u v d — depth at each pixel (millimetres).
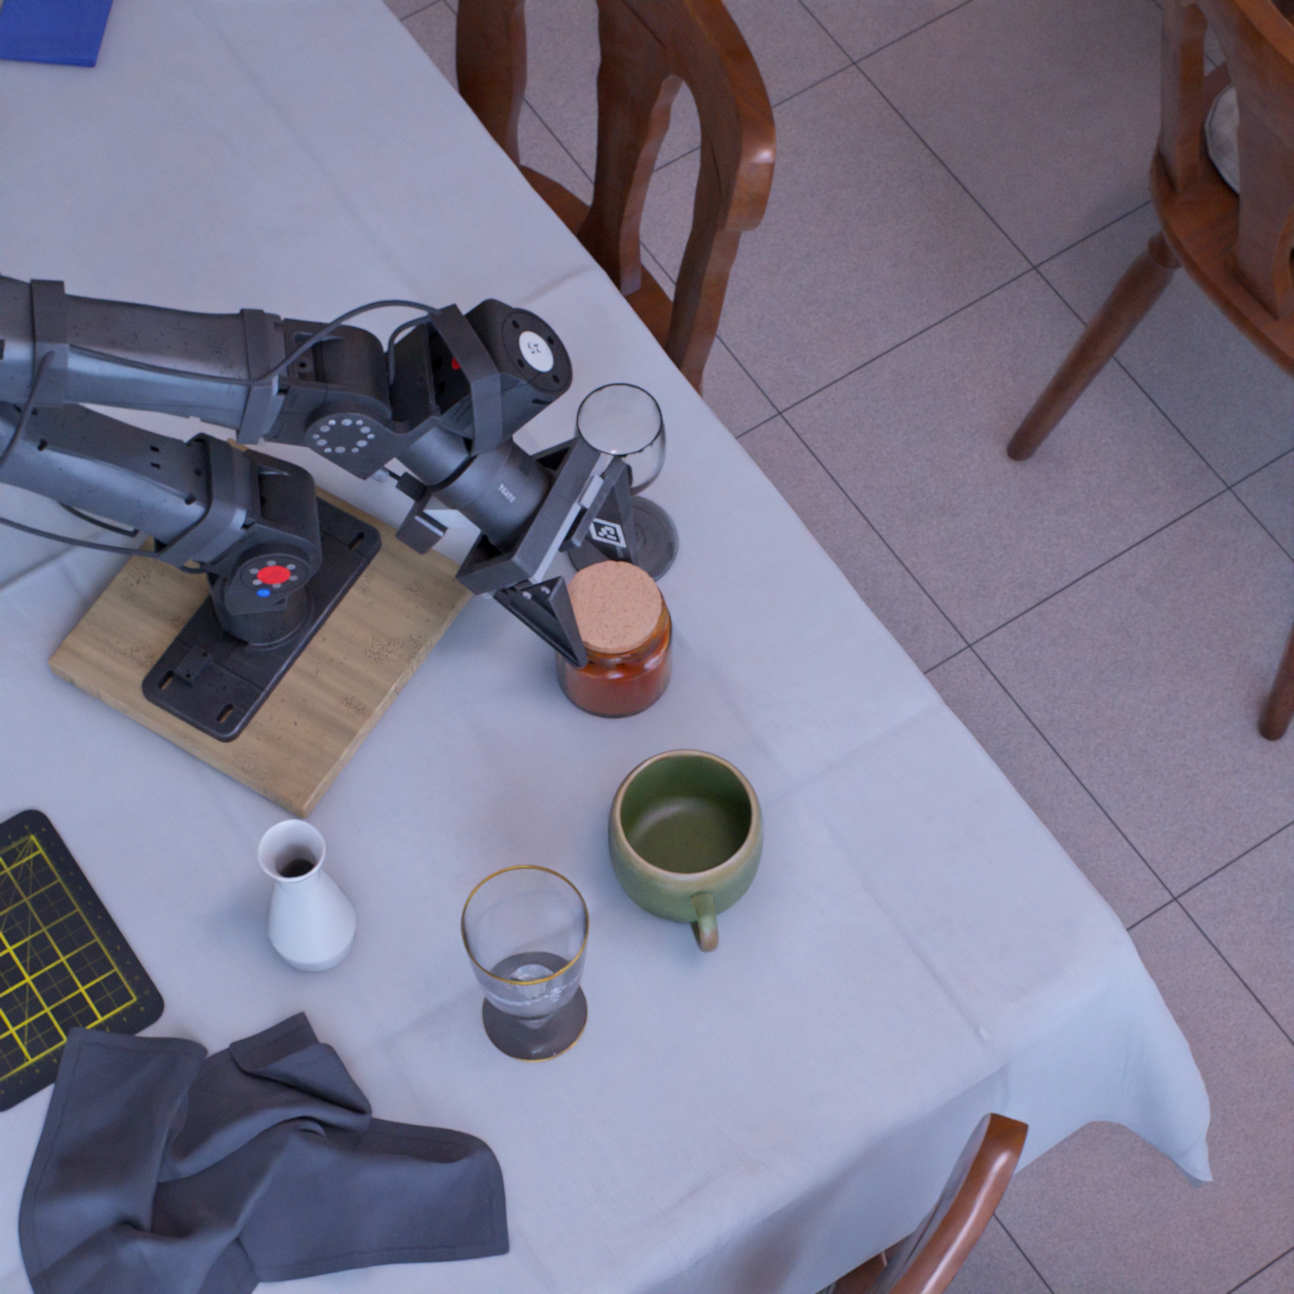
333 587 1911
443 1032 1804
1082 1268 2520
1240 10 2103
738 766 1885
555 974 1669
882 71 3092
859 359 2931
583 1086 1789
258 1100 1753
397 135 2107
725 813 1857
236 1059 1787
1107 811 2712
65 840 1859
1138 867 2687
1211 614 2805
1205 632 2796
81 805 1870
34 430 1662
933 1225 1720
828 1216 1838
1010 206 3016
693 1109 1782
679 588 1943
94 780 1878
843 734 1896
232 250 2062
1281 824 2707
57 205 2078
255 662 1887
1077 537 2842
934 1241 1685
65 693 1906
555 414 2002
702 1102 1784
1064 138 3054
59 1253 1740
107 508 1723
